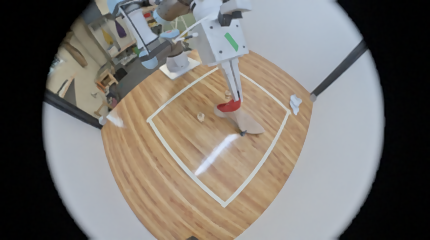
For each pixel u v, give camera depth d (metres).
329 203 0.066
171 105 0.382
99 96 1.034
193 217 0.217
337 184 0.076
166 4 0.097
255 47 0.543
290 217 0.123
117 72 1.353
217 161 0.301
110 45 1.250
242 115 0.344
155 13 0.117
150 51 0.244
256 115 0.367
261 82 0.443
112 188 0.197
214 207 0.236
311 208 0.096
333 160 0.123
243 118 0.341
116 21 0.896
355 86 0.104
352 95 0.117
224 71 0.187
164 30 1.868
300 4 0.138
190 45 1.792
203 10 0.097
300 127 0.346
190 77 0.446
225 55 0.148
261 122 0.355
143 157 0.295
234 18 0.092
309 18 0.161
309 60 0.321
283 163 0.289
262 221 0.182
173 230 0.186
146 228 0.172
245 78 0.448
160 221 0.197
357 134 0.076
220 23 0.113
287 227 0.104
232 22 0.123
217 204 0.241
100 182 0.163
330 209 0.056
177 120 0.356
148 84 0.439
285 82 0.460
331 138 0.168
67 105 0.119
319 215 0.067
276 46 0.426
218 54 0.141
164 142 0.321
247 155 0.308
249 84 0.432
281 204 0.188
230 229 0.196
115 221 0.106
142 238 0.123
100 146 0.270
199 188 0.264
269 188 0.256
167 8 0.106
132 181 0.251
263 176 0.276
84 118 0.217
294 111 0.378
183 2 0.098
